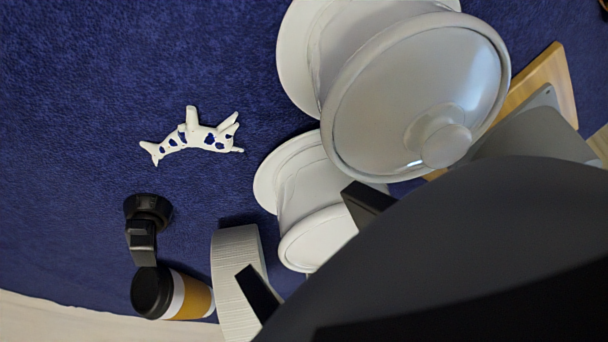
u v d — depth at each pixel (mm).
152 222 229
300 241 195
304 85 182
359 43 112
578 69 241
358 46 111
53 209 221
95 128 178
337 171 203
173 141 189
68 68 142
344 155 143
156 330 522
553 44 205
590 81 260
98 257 296
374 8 118
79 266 302
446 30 102
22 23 111
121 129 185
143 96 172
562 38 207
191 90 176
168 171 224
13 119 149
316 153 217
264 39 163
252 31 156
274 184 242
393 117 119
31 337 392
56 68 139
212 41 154
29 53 124
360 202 59
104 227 258
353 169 153
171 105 182
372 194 58
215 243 246
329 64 126
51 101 151
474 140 155
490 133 259
